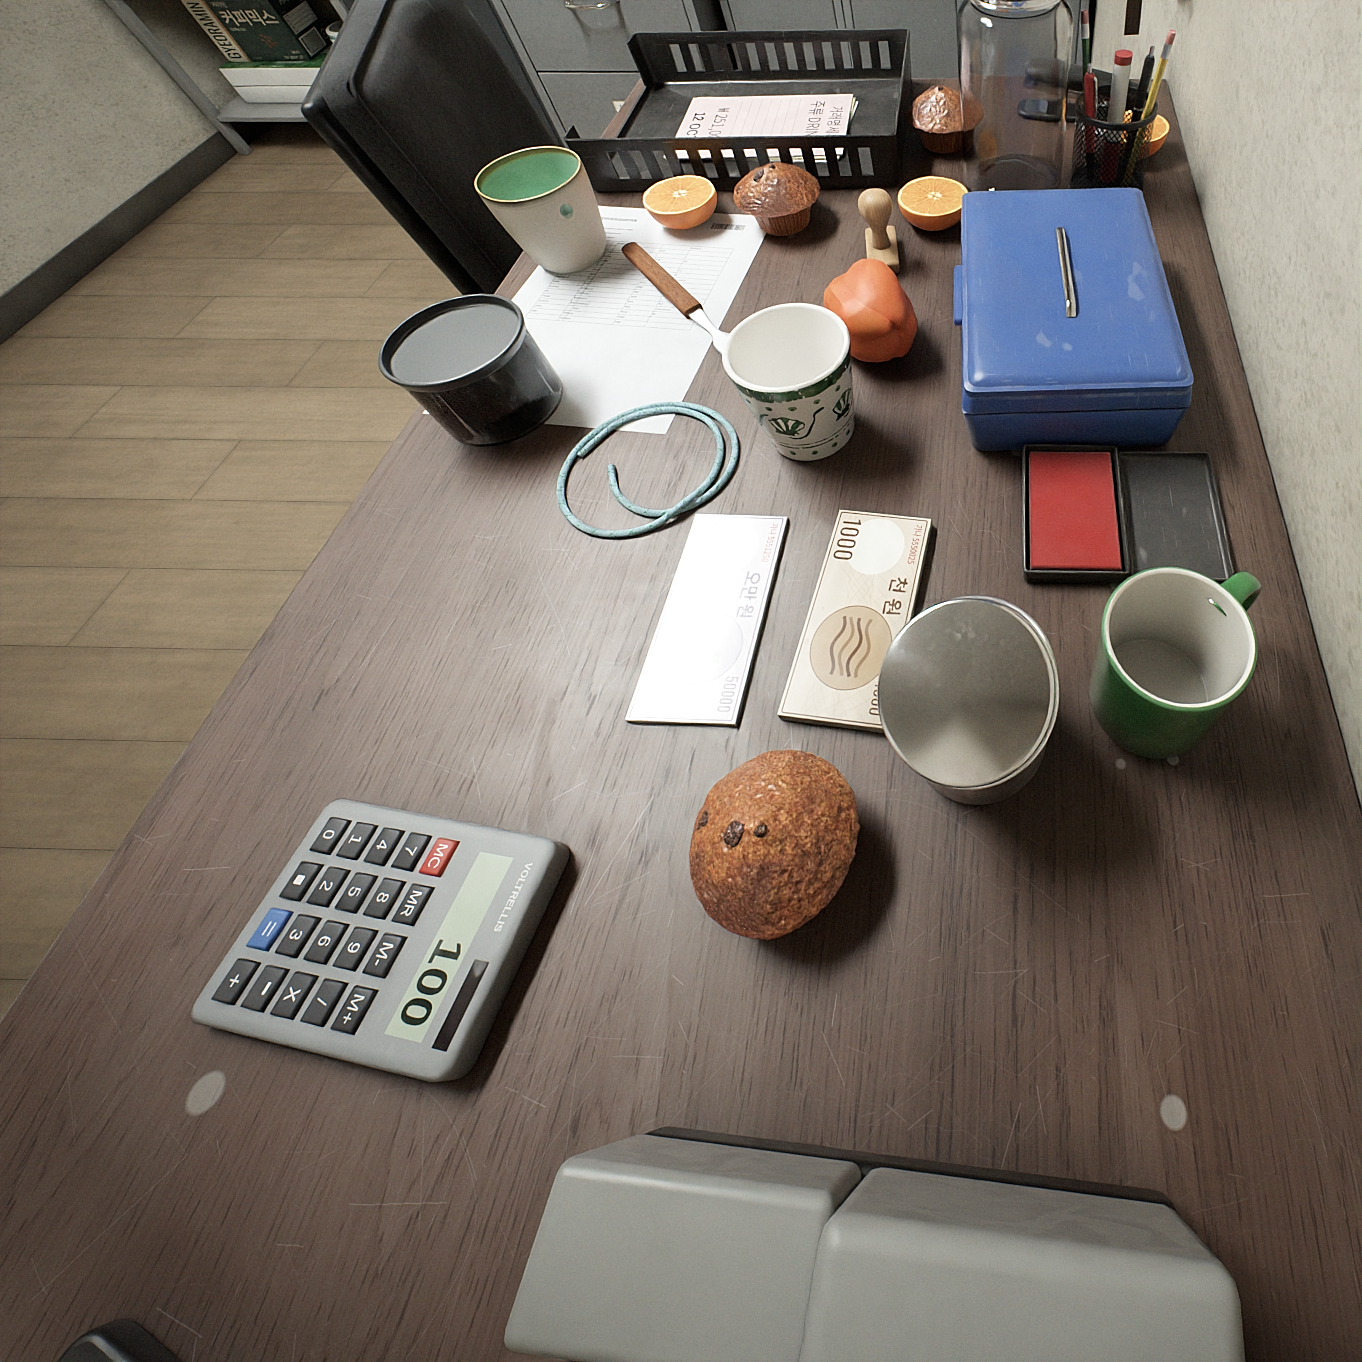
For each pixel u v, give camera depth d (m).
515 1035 0.355
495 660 0.473
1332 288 0.463
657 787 0.424
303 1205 0.320
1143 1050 0.350
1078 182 0.768
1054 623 0.485
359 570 0.515
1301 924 0.380
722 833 0.359
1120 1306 0.215
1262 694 0.455
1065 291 0.559
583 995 0.364
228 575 1.330
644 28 1.734
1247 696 0.454
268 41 2.084
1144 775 0.426
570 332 0.665
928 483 0.557
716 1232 0.245
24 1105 0.341
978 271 0.586
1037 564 0.497
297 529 1.390
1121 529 0.521
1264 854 0.400
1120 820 0.411
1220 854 0.401
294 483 1.458
